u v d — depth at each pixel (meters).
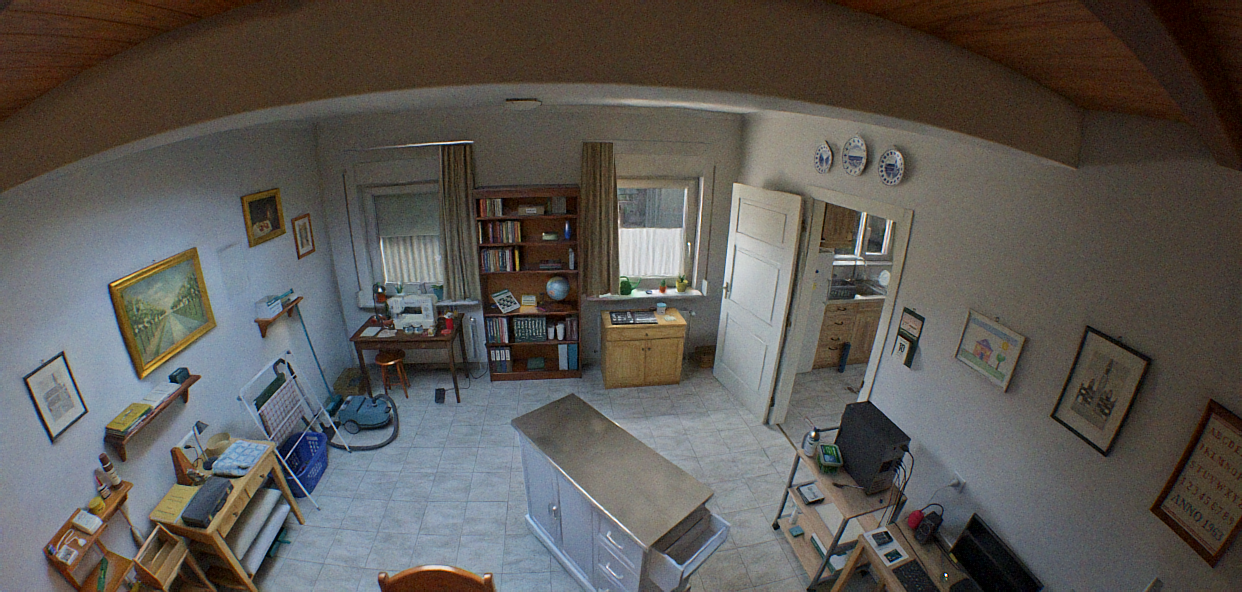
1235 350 0.382
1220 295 0.448
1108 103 0.737
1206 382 0.484
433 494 2.774
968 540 1.277
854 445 2.022
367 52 0.675
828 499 2.245
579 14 0.709
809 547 2.226
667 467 1.941
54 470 0.810
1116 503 0.757
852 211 4.136
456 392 3.848
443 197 3.746
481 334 4.429
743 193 3.646
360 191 3.834
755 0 0.732
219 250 2.238
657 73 0.766
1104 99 0.724
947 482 1.650
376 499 2.654
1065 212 1.069
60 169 0.592
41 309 0.861
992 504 1.353
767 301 3.470
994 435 1.406
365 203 3.900
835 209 4.103
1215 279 0.467
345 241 3.883
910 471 1.749
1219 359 0.442
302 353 3.296
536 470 2.220
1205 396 0.481
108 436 1.182
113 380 1.290
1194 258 0.546
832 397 4.001
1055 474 1.060
